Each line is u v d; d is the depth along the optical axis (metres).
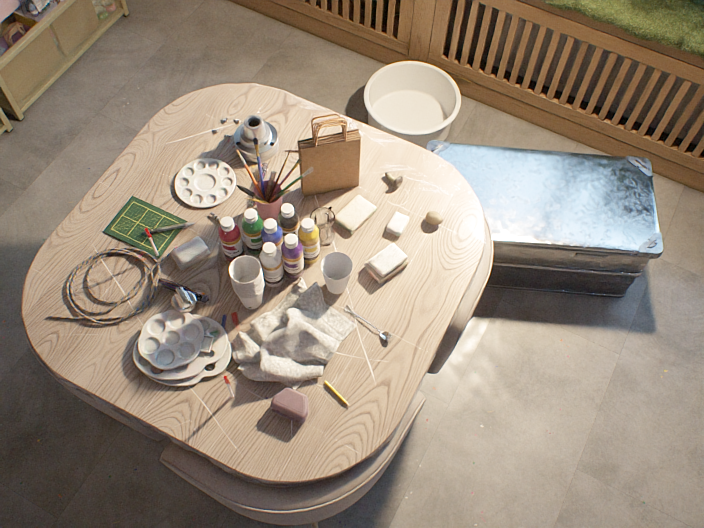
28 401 2.499
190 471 1.697
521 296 2.751
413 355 1.817
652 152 2.968
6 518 2.309
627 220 2.516
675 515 2.369
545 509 2.368
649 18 2.552
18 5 3.092
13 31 3.171
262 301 1.879
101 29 3.313
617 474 2.430
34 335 1.816
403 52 3.202
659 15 2.564
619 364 2.625
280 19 3.425
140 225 1.979
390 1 3.010
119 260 1.927
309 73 3.281
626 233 2.490
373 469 1.709
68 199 2.912
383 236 1.987
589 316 2.717
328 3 3.356
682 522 2.359
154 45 3.341
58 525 2.303
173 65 3.283
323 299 1.877
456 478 2.409
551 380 2.588
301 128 2.165
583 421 2.517
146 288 1.889
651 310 2.736
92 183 2.953
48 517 2.314
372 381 1.780
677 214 2.955
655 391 2.578
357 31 3.237
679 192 3.010
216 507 2.343
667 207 2.971
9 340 2.607
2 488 2.354
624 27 2.563
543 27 2.746
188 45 3.347
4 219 2.857
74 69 3.255
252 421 1.723
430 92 3.208
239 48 3.346
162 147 2.116
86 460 2.406
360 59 3.332
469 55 3.354
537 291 2.763
